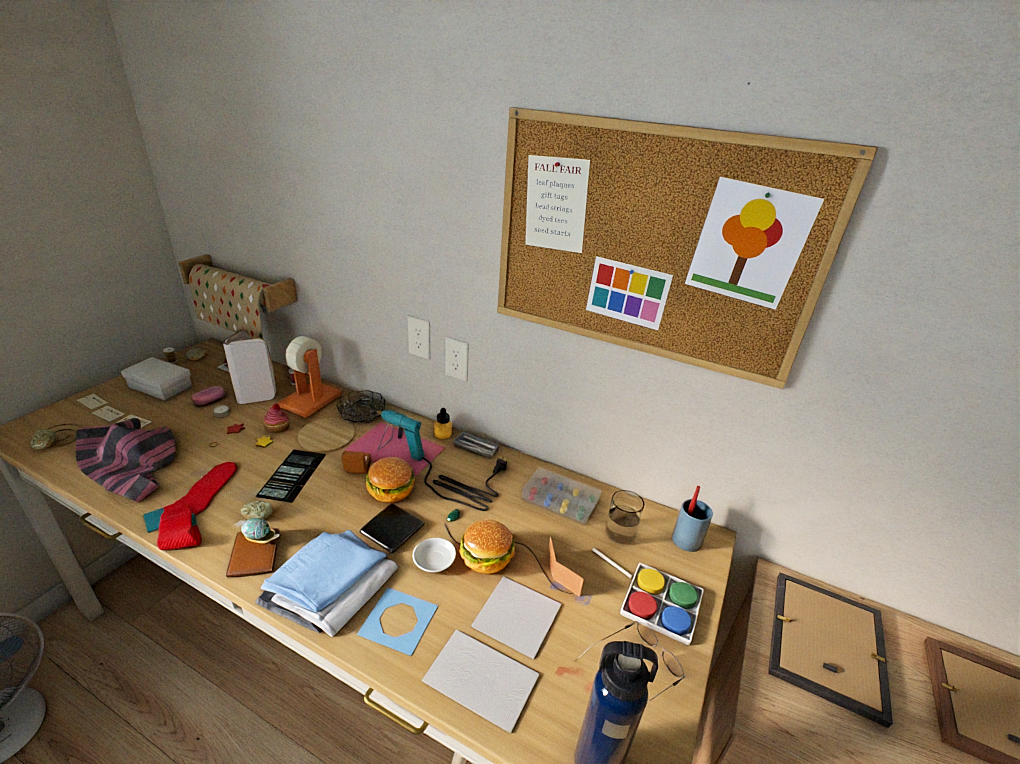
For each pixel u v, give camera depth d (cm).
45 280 150.0
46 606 175.4
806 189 88.8
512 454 144.7
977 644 109.3
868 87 80.6
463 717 86.2
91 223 155.9
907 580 112.0
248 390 155.6
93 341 165.7
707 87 90.0
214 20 130.4
